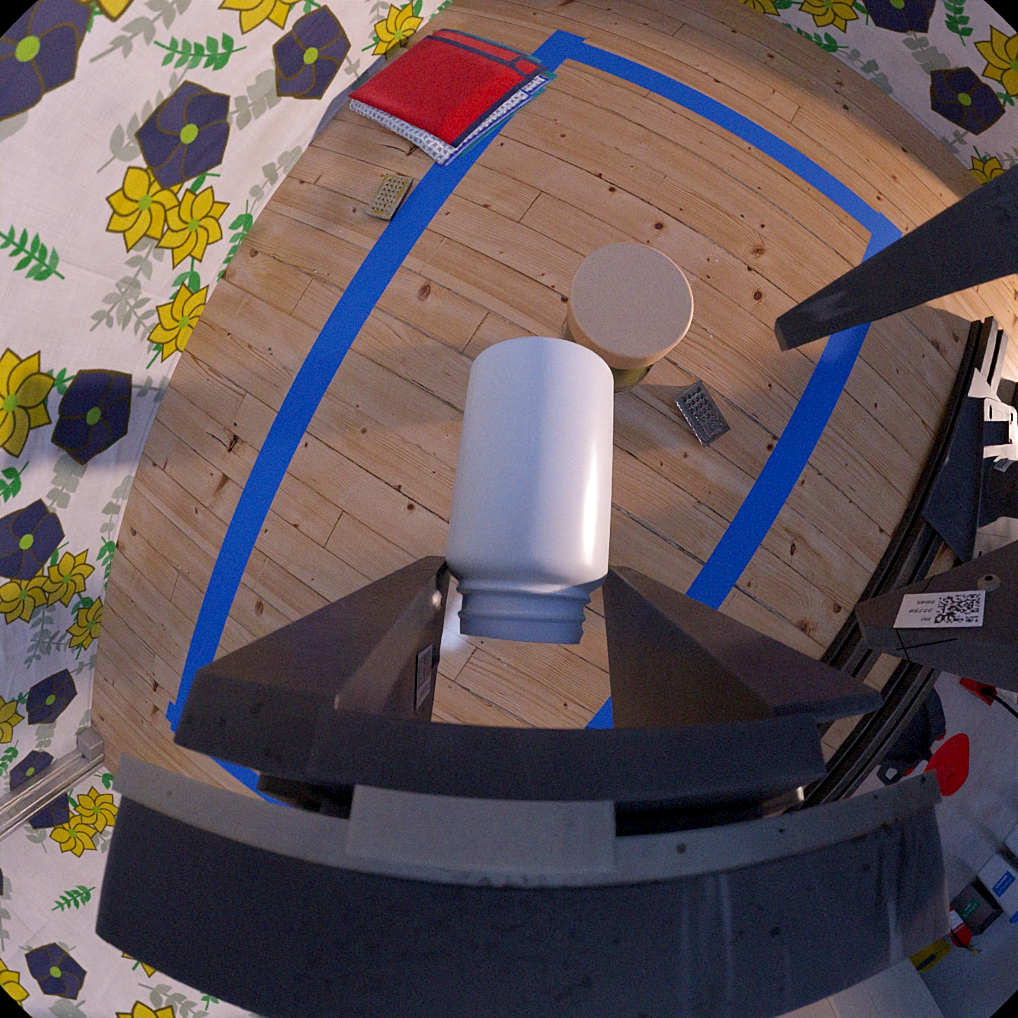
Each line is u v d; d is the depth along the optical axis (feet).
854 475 1.256
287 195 1.291
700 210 1.204
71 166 0.550
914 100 0.929
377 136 1.245
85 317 0.888
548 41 1.147
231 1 0.542
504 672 1.410
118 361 1.108
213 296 1.350
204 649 1.501
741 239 1.204
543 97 1.188
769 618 1.329
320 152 1.264
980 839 3.901
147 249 0.965
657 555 1.335
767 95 1.106
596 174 1.216
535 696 1.412
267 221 1.306
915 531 1.154
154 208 0.890
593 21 1.117
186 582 1.476
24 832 0.975
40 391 0.848
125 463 1.369
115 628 1.545
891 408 1.217
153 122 0.677
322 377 1.352
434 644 0.383
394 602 0.276
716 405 1.239
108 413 1.173
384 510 1.382
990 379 1.040
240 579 1.450
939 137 0.998
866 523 1.268
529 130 1.211
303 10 0.743
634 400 1.292
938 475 1.086
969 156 0.944
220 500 1.426
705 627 0.253
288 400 1.368
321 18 0.819
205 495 1.429
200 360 1.379
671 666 0.260
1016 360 1.115
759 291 1.220
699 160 1.178
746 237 1.201
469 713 1.436
